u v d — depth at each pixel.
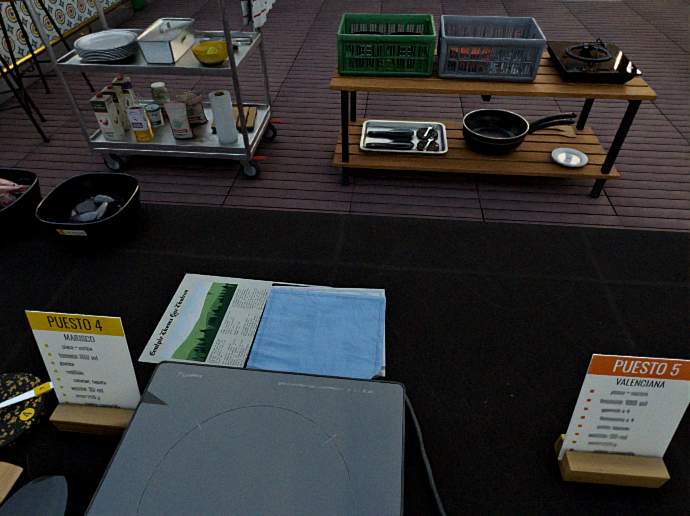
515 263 0.744
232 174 2.320
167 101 2.393
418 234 0.800
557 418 0.547
